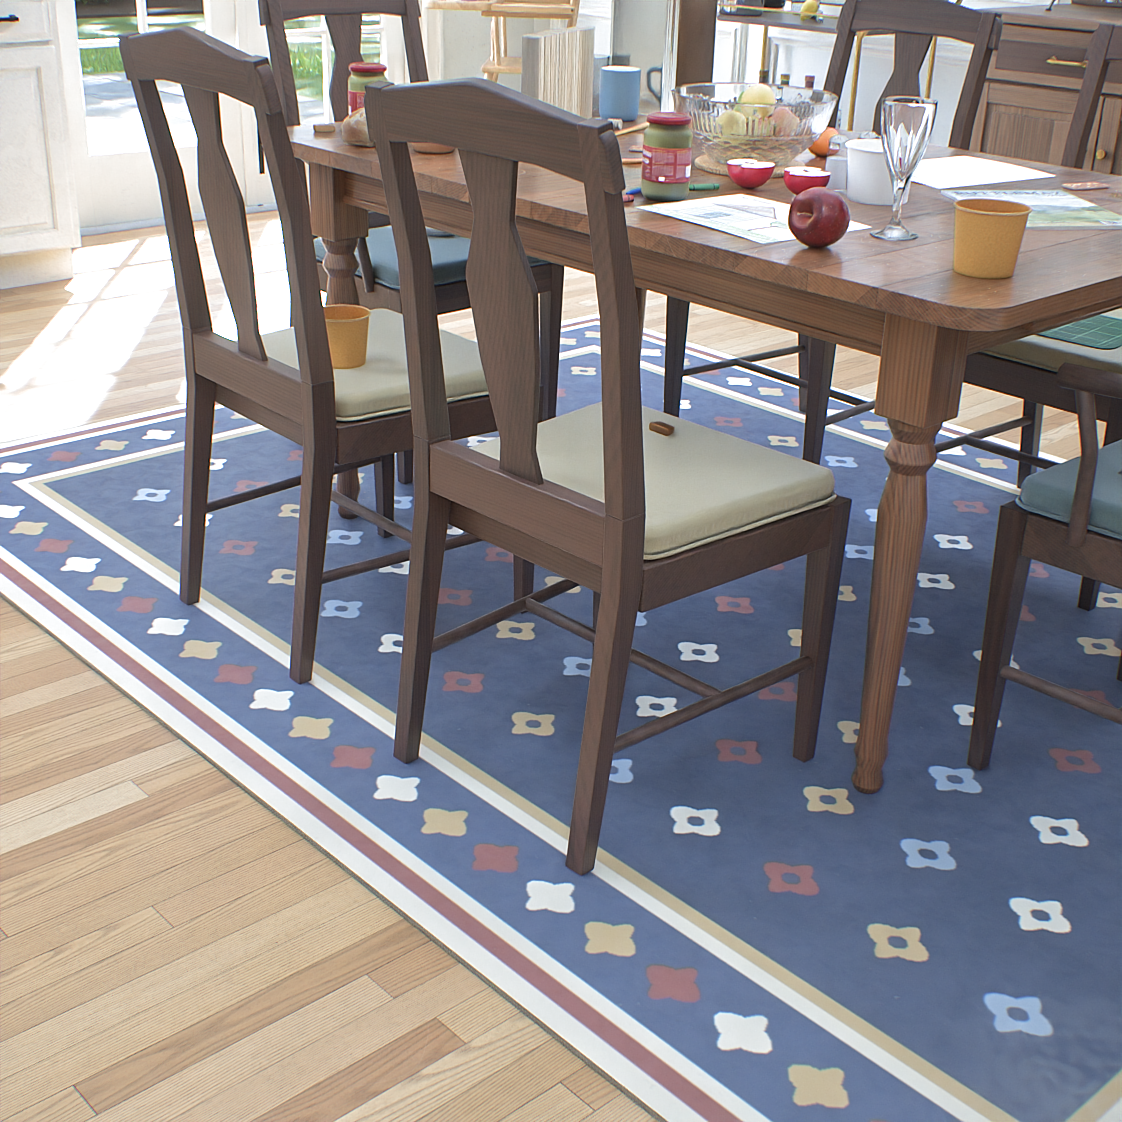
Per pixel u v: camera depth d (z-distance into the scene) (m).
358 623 2.665
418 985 1.813
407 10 3.441
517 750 2.294
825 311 2.037
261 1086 1.656
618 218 1.658
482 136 1.734
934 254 2.032
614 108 3.031
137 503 3.136
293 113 3.264
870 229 2.168
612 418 1.779
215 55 2.113
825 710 2.430
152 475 3.282
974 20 3.176
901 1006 1.794
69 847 2.047
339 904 1.950
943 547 3.041
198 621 2.656
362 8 3.362
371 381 2.412
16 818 2.106
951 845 2.098
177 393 3.810
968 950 1.892
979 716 2.247
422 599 2.161
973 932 1.925
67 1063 1.680
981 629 2.710
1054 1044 1.742
